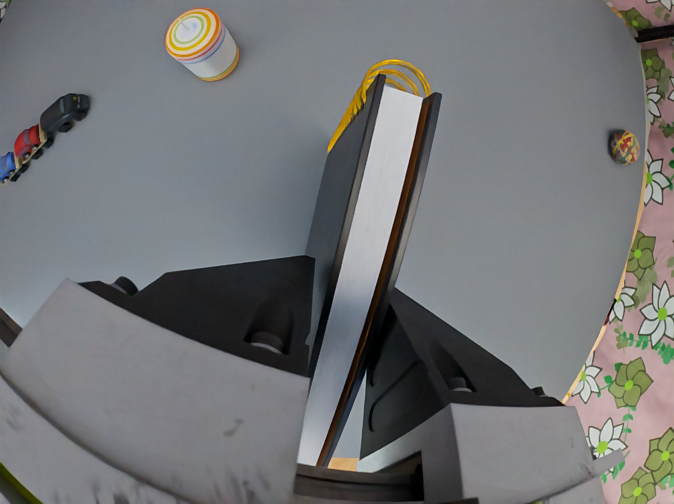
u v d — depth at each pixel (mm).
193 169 255
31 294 267
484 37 237
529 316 336
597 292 345
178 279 51
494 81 253
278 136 255
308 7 220
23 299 267
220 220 271
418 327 71
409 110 62
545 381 383
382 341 77
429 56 243
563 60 245
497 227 297
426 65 246
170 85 229
